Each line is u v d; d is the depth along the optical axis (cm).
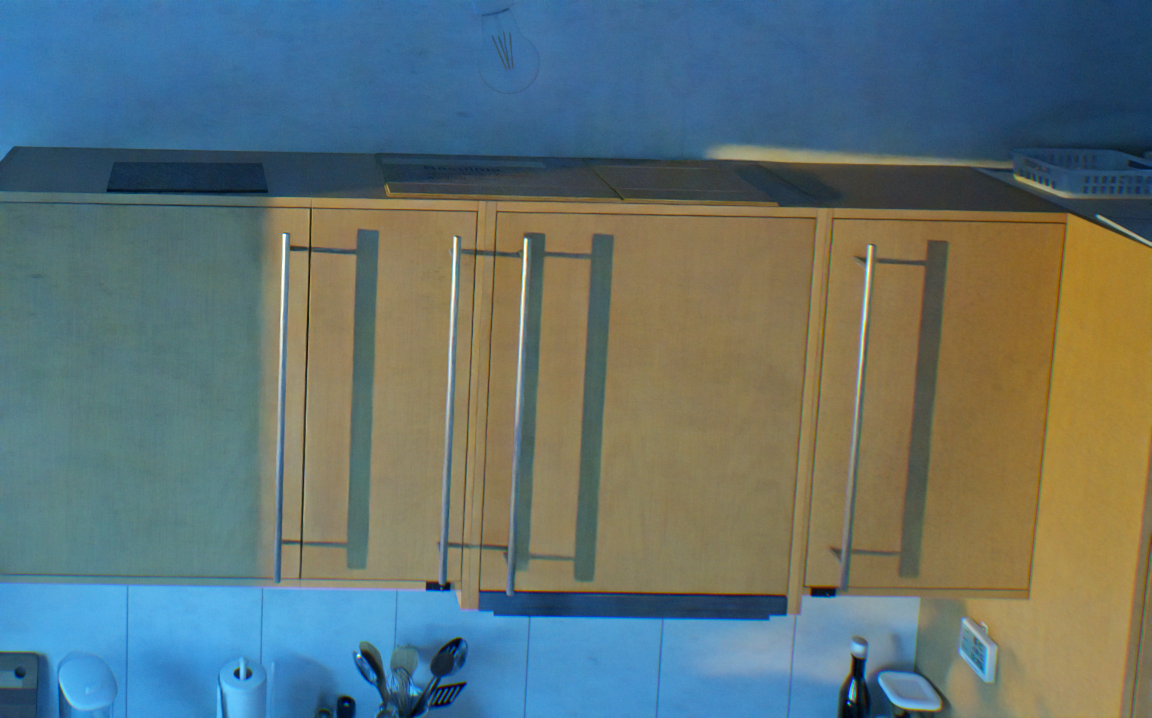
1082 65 254.4
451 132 254.3
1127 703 205.9
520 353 217.0
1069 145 256.3
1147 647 204.8
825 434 226.1
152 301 221.4
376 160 247.1
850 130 255.3
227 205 219.6
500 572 228.4
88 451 224.6
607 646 267.2
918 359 224.6
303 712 268.1
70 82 252.0
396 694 264.6
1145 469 201.3
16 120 252.8
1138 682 205.5
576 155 255.2
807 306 223.2
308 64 252.2
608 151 255.2
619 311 222.8
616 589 229.1
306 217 220.0
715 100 254.2
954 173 249.5
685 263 221.9
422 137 254.3
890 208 221.7
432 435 225.1
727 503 227.4
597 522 227.5
